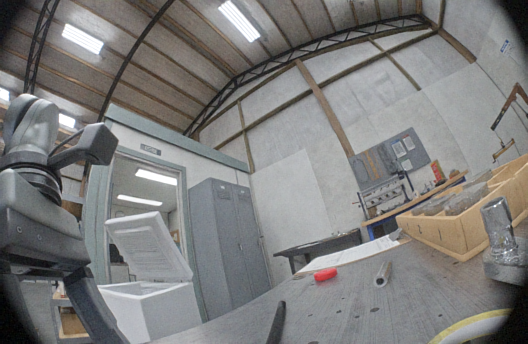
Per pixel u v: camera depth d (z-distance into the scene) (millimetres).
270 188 3202
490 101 1104
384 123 2318
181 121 5404
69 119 2889
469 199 111
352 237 1650
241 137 4163
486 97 1158
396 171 1917
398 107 2215
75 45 1916
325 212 2538
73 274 71
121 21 2269
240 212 2147
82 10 1460
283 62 3922
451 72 1694
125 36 2606
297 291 270
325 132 3005
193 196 2049
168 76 4036
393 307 101
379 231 2007
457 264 91
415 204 1401
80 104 2962
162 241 968
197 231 1857
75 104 2906
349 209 2345
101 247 972
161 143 2052
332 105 3052
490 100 1102
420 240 241
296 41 3753
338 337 94
